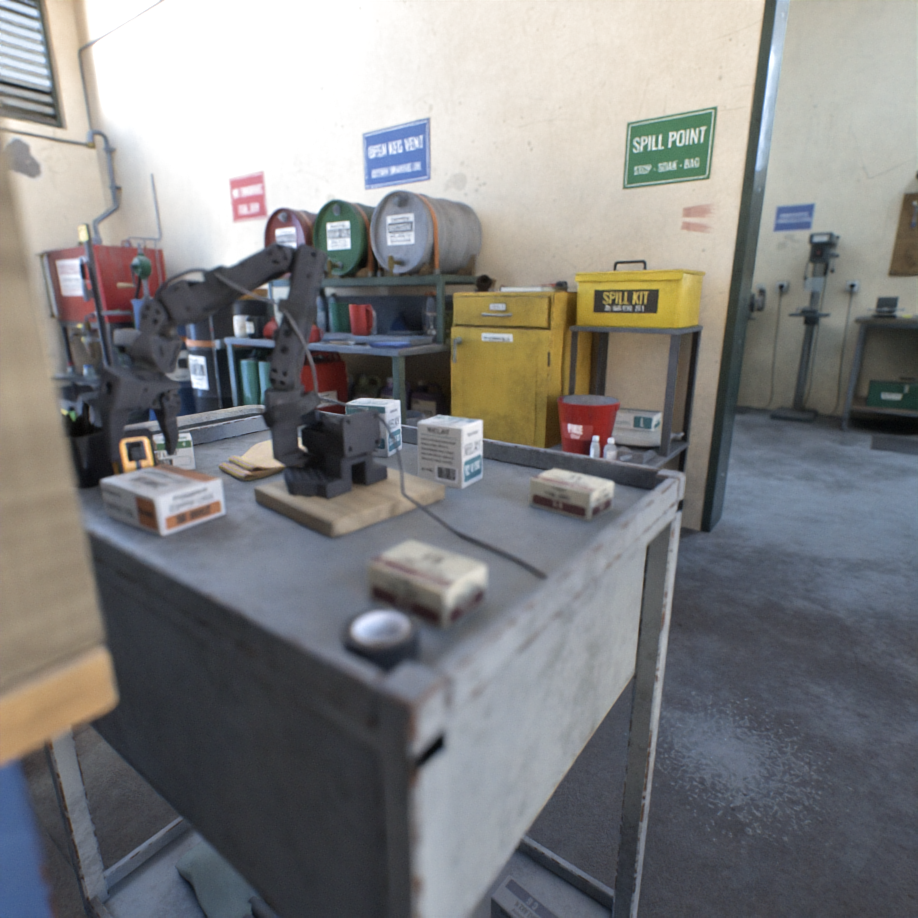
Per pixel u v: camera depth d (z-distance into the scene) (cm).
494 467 72.8
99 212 520.1
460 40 277.0
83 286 381.6
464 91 281.7
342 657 30.3
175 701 44.6
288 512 56.1
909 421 478.4
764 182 232.5
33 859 31.1
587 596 43.2
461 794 37.8
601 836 112.5
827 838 112.0
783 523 267.4
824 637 177.9
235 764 40.5
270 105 365.0
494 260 292.5
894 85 438.7
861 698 150.9
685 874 105.1
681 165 231.1
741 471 347.2
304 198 365.1
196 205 436.8
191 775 46.1
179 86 417.0
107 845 111.0
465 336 259.0
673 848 110.0
